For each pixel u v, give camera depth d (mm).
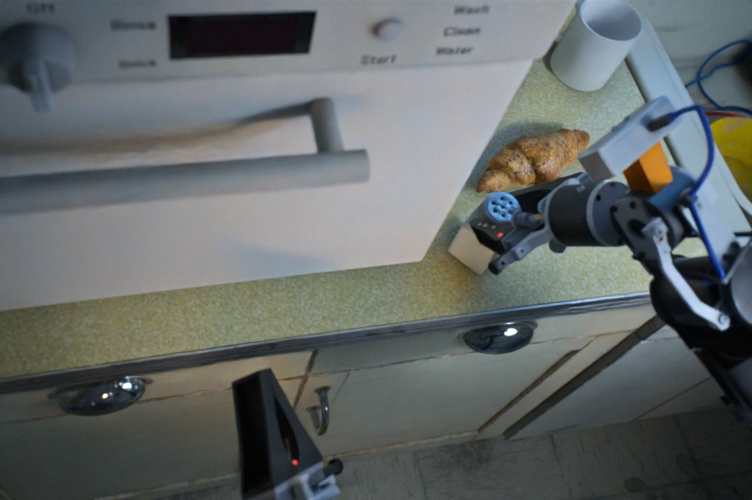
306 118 516
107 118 475
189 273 686
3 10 382
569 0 459
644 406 1505
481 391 1234
